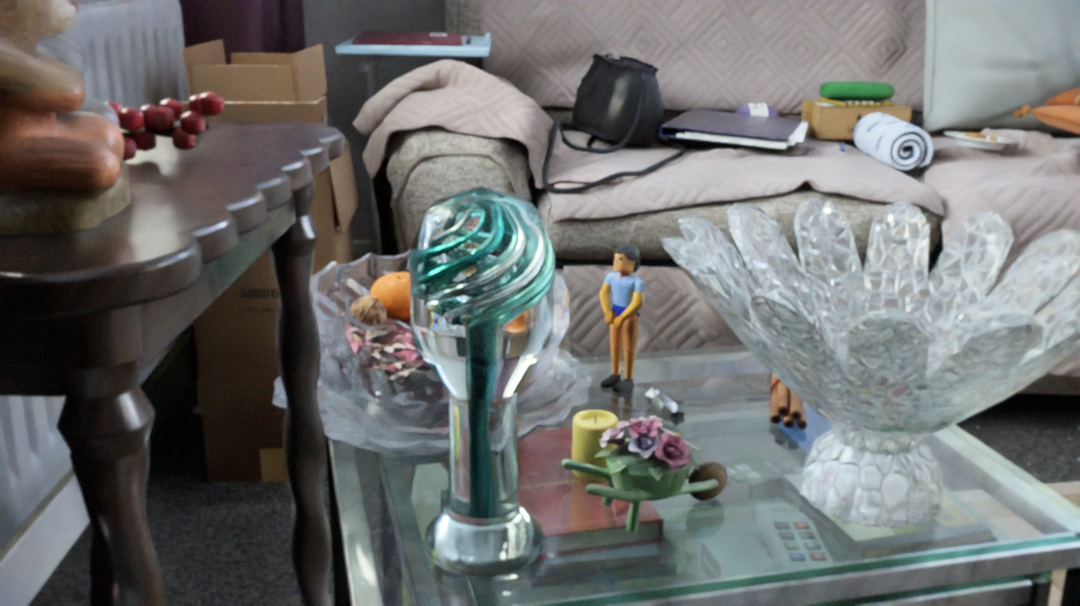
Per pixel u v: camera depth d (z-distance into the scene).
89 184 0.364
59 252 0.345
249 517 1.674
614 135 2.117
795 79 2.467
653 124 2.125
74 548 1.582
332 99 2.830
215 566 1.538
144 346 0.364
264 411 1.752
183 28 1.856
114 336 0.348
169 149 0.533
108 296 0.330
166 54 1.741
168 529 1.637
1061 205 1.876
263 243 0.538
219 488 1.765
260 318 1.703
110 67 1.486
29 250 0.347
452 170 1.825
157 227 0.378
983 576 0.819
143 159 0.506
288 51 2.391
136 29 1.585
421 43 2.070
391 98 1.969
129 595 0.379
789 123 2.269
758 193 1.876
